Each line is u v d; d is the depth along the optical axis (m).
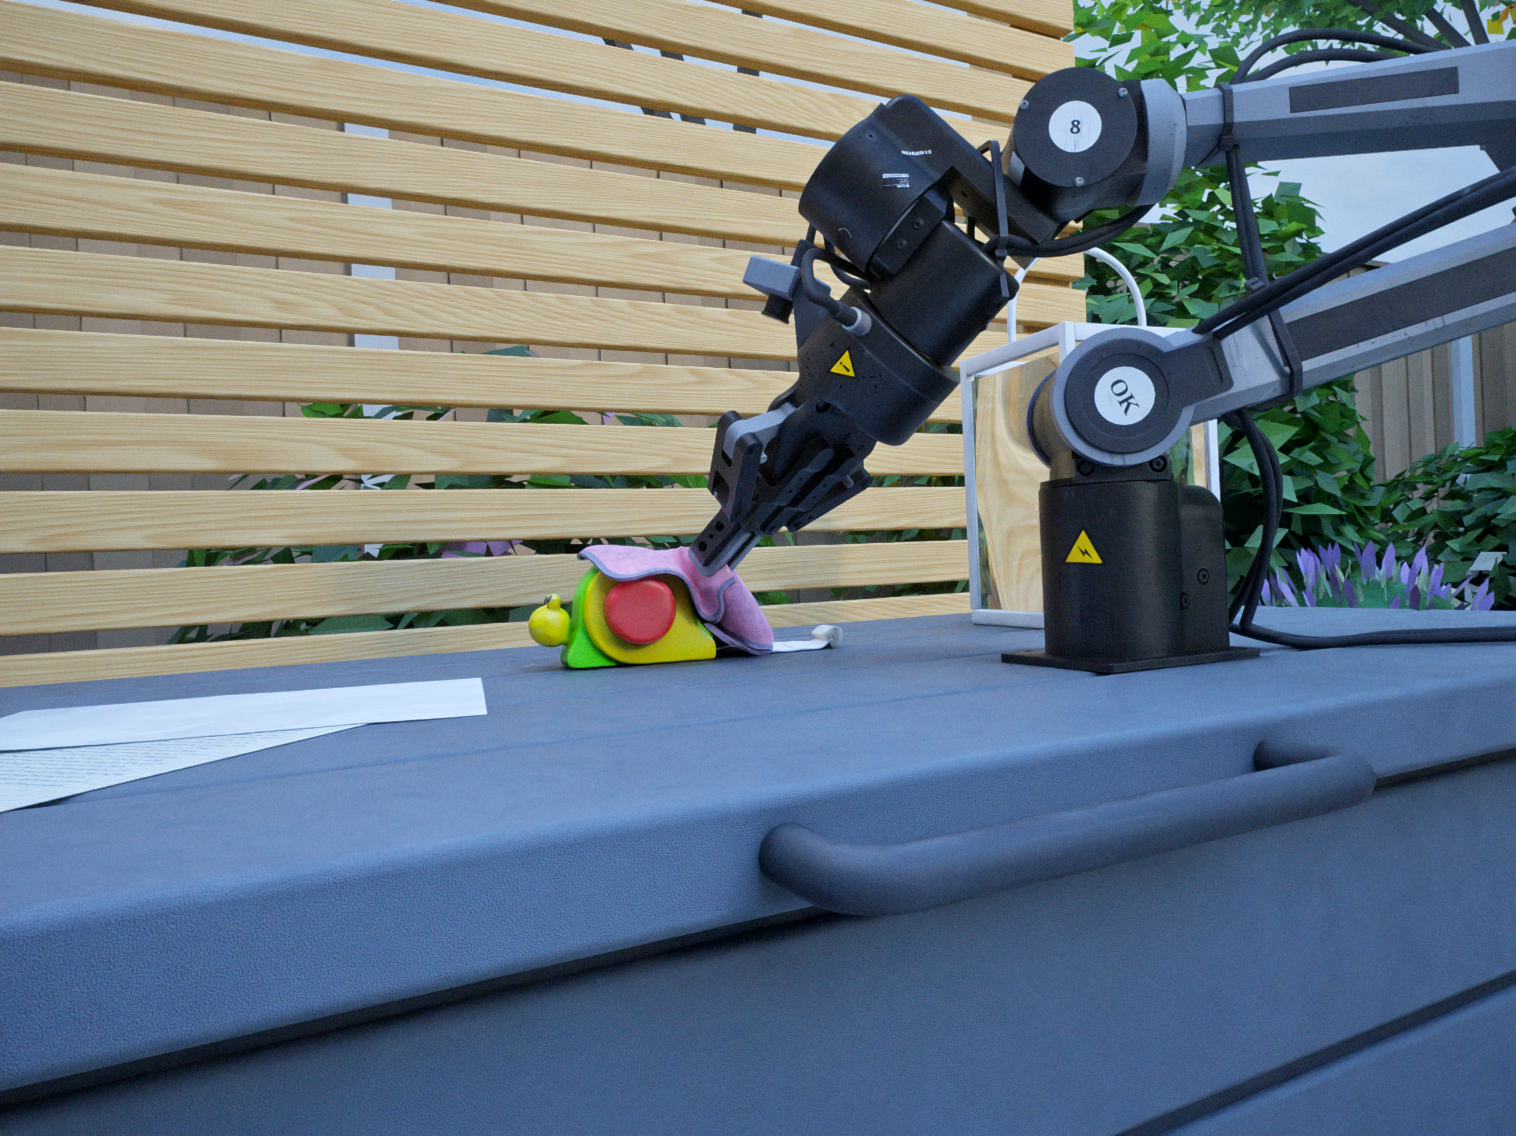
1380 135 0.460
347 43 0.799
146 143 0.733
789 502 0.543
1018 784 0.274
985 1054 0.292
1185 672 0.426
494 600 0.843
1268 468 0.471
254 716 0.408
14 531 0.693
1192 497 0.476
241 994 0.187
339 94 0.793
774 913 0.241
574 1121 0.236
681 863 0.228
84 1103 0.193
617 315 0.897
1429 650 0.468
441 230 0.828
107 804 0.256
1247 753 0.317
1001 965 0.295
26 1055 0.172
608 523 0.889
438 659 0.670
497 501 0.845
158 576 0.732
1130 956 0.319
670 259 0.921
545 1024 0.233
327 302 0.787
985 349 1.090
